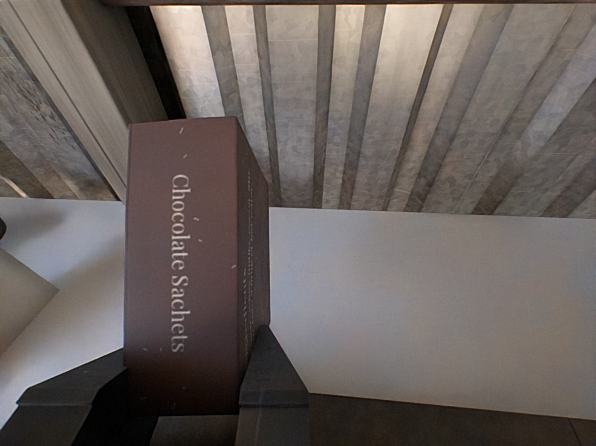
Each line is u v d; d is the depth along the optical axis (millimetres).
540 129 384
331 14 308
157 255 121
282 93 359
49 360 305
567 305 336
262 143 446
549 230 412
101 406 101
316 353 305
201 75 349
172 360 118
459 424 244
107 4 263
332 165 469
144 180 123
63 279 372
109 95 284
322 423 246
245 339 134
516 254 385
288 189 484
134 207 122
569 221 423
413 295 348
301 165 443
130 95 313
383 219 432
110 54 280
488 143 392
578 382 282
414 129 410
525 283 356
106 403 104
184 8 298
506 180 450
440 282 359
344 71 357
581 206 467
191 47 326
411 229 418
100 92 281
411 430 242
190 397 118
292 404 99
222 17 318
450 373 290
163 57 351
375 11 298
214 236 121
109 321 333
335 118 406
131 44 311
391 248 396
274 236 414
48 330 327
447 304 339
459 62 340
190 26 310
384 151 413
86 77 271
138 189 123
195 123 124
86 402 96
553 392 277
